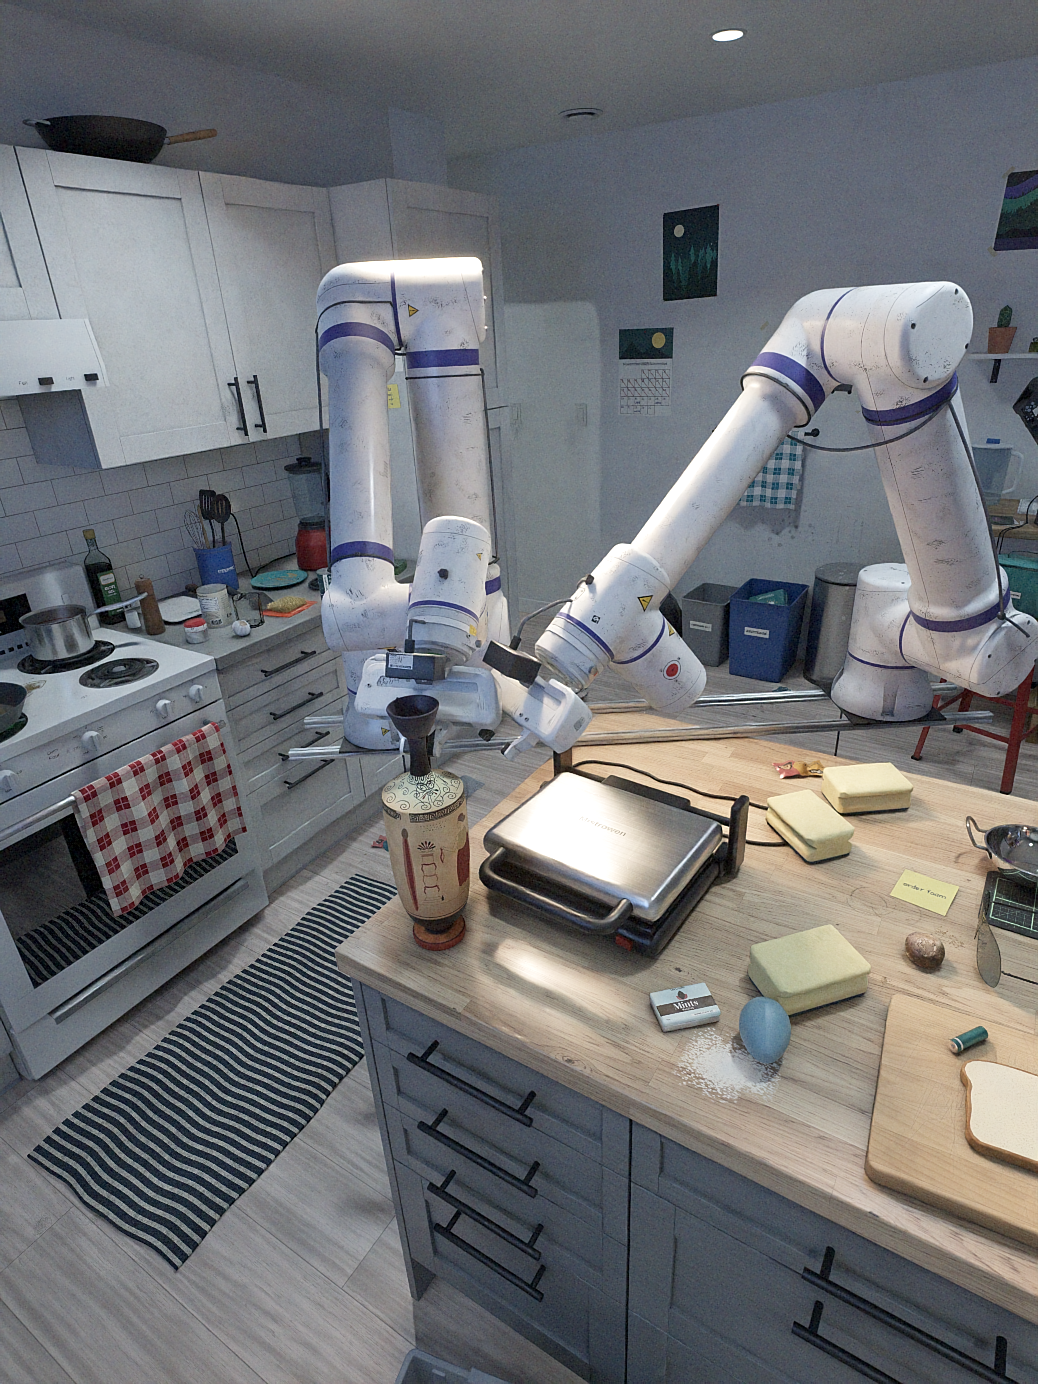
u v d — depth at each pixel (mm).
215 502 2650
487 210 2806
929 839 1287
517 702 1069
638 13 2257
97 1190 1738
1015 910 1126
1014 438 3328
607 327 4069
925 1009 953
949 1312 796
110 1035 2136
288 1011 2176
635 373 4081
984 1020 961
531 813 1215
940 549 1268
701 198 3604
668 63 2725
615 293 3979
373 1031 1192
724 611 3996
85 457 2104
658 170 3654
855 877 1210
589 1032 971
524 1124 987
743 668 3999
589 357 4183
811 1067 912
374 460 1248
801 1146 827
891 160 3184
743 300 3677
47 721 1828
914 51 2728
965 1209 748
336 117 2889
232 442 2406
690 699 1161
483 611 1175
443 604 1052
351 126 2954
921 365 1061
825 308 1156
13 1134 1881
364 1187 1727
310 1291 1545
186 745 2049
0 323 1718
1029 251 3066
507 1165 1136
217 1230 1658
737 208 3543
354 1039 2076
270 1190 1730
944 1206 758
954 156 3076
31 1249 1641
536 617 4966
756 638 3890
